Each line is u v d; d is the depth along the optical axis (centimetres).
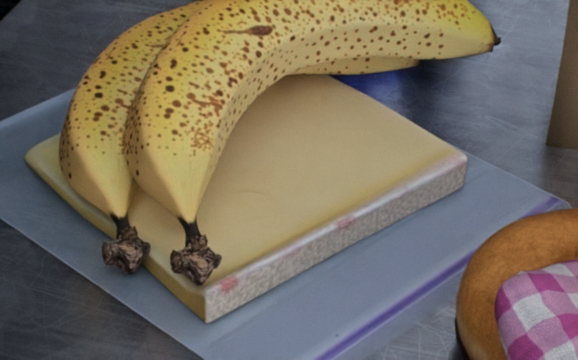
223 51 53.0
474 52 58.4
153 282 52.1
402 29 56.9
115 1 70.9
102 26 68.7
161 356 48.7
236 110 53.5
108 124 53.2
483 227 55.5
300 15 55.2
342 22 55.8
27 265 52.8
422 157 56.9
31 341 49.2
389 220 54.9
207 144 51.0
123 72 55.0
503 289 44.1
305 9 55.4
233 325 50.2
